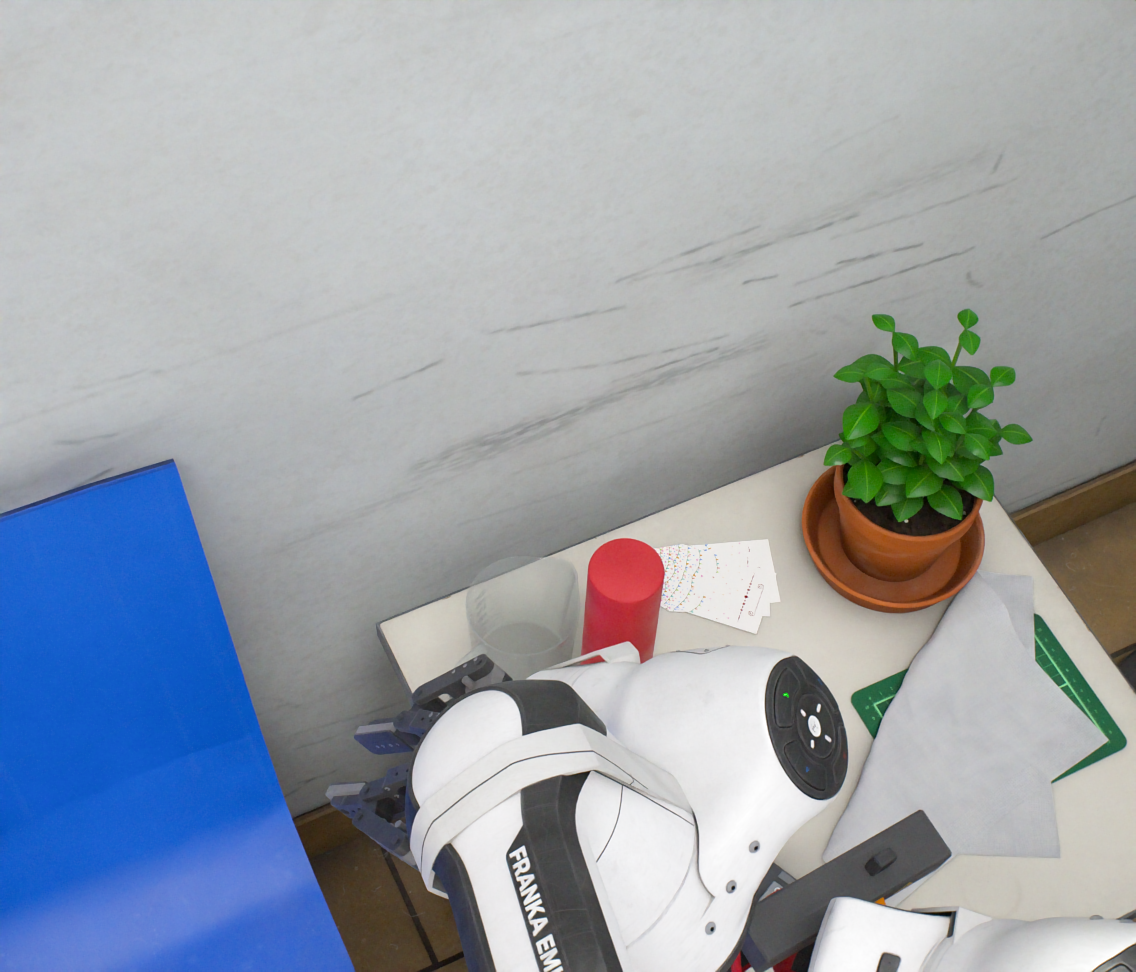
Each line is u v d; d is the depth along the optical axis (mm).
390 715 1702
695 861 802
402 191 1112
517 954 693
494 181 1145
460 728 778
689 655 867
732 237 1318
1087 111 1401
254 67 975
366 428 1301
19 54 896
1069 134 1417
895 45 1221
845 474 1400
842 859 939
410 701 1393
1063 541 2110
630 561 1212
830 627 1423
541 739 757
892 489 1329
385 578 1489
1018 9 1251
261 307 1140
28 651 1200
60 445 1158
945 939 843
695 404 1491
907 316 1536
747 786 809
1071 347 1736
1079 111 1396
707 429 1535
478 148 1112
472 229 1173
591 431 1450
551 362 1342
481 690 797
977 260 1513
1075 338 1723
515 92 1086
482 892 724
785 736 811
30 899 1357
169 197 1025
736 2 1112
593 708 886
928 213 1416
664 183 1228
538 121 1117
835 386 1578
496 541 1524
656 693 854
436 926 1831
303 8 957
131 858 1378
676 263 1312
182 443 1216
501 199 1162
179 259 1070
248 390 1202
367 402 1276
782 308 1431
